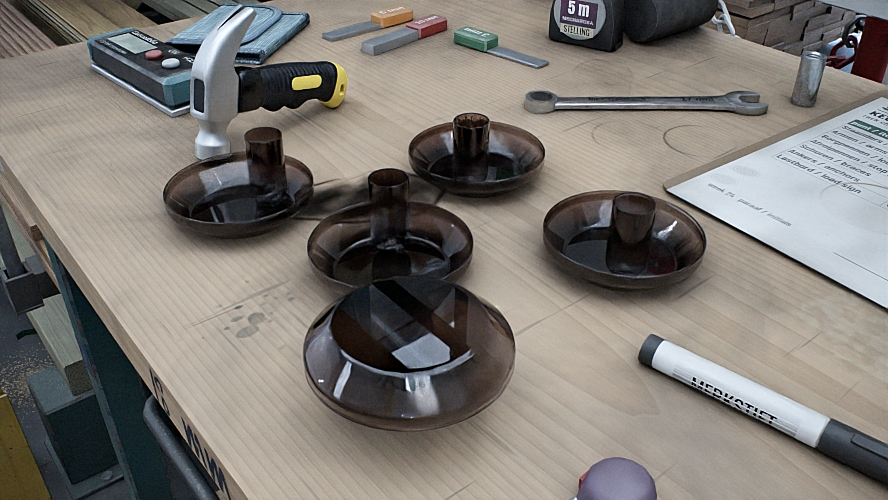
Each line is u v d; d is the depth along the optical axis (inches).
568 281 19.03
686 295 18.60
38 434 61.64
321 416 15.33
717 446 14.74
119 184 22.83
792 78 29.90
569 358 16.76
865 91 28.95
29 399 64.81
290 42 32.75
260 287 18.76
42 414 53.96
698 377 15.66
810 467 14.31
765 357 16.80
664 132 25.87
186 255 19.85
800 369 16.49
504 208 21.82
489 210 21.73
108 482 57.33
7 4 88.88
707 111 27.28
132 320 17.71
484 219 21.34
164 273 19.21
